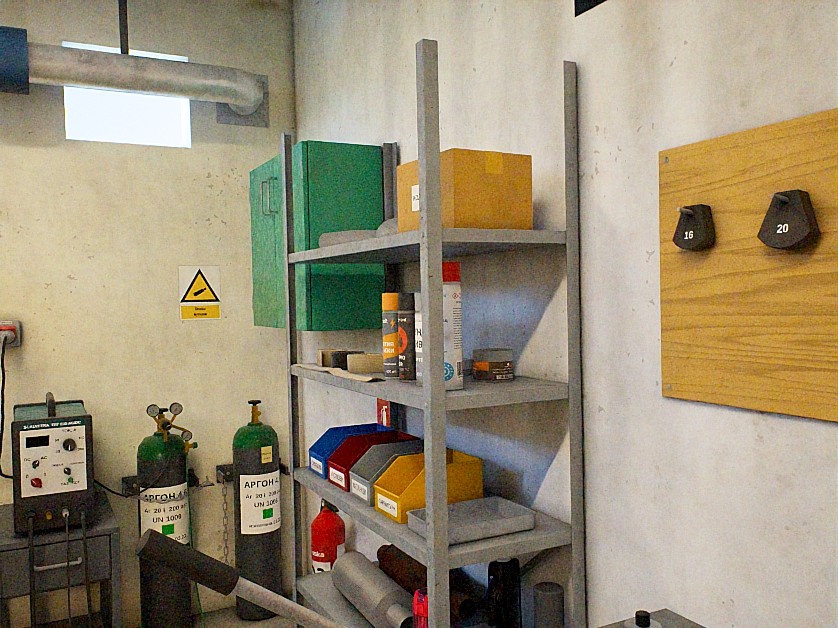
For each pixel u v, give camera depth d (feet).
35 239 10.190
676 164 4.907
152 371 10.899
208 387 11.269
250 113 11.432
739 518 4.607
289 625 10.759
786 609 4.343
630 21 5.294
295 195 8.756
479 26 7.027
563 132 5.982
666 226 4.999
